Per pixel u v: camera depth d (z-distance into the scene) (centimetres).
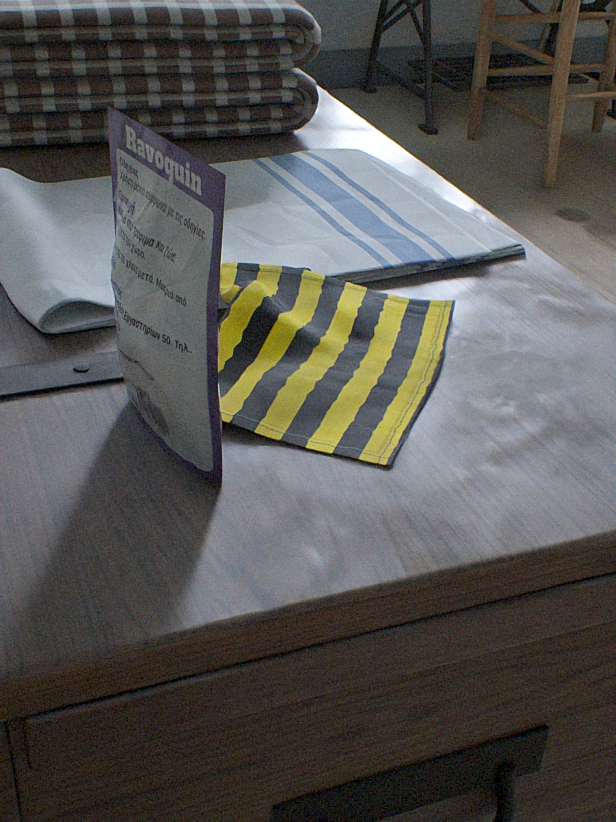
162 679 45.1
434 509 52.4
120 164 52.6
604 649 57.7
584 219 237.8
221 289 68.7
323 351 63.9
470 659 53.9
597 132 292.1
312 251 75.7
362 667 49.3
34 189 81.0
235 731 50.2
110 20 89.9
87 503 51.6
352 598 47.0
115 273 53.3
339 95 311.4
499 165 265.9
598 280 210.7
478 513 52.3
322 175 89.4
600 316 71.1
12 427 56.9
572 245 225.0
